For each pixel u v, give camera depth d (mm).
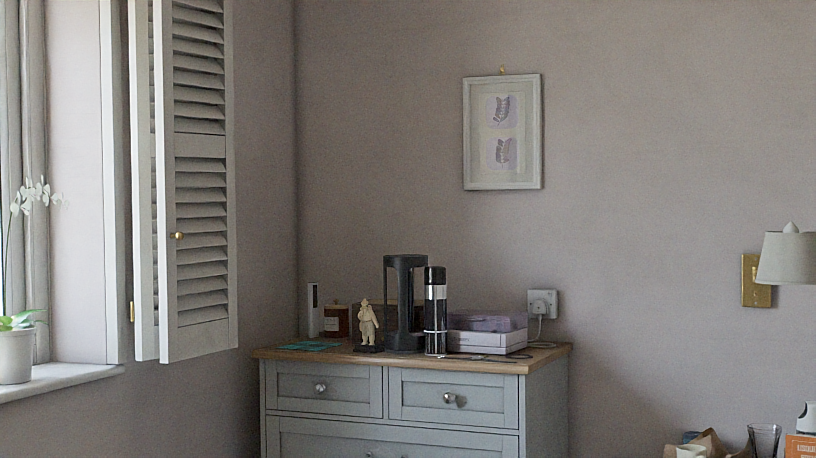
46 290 2843
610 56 3254
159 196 2717
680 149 3185
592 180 3290
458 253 3470
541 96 3342
